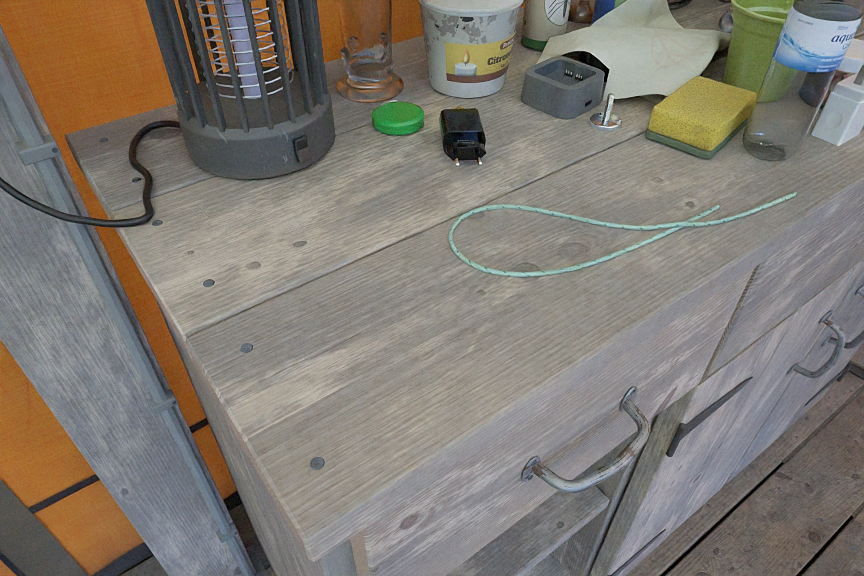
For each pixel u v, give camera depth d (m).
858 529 1.204
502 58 0.606
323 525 0.298
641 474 0.780
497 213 0.483
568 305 0.408
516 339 0.386
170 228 0.469
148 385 0.721
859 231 0.675
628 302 0.410
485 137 0.537
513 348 0.381
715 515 1.225
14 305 0.585
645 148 0.556
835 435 1.361
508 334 0.389
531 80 0.598
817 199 0.497
